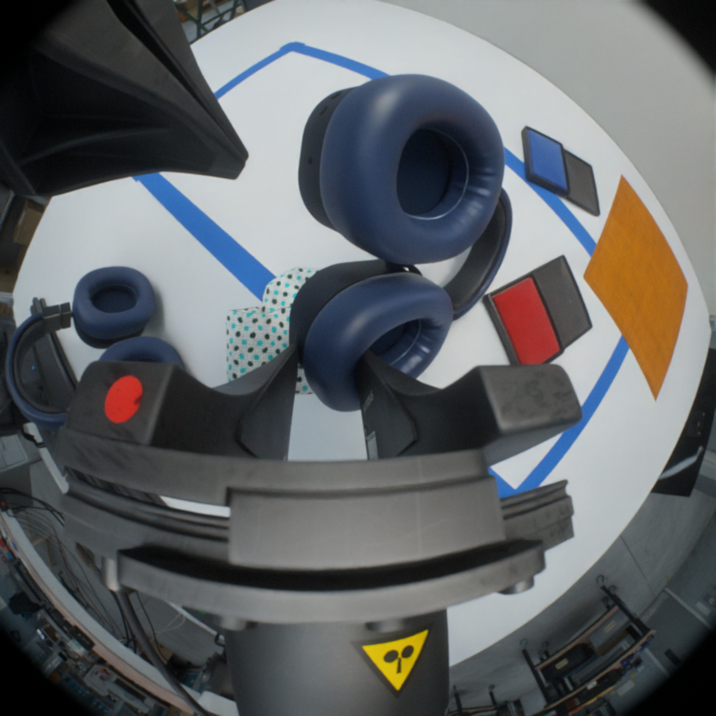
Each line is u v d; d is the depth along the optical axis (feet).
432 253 0.345
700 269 0.696
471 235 0.376
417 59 0.779
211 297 0.829
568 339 0.795
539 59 0.656
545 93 0.763
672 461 1.282
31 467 3.529
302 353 0.458
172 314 0.834
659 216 0.763
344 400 0.437
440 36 0.765
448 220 0.363
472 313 0.812
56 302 0.852
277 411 0.304
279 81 0.798
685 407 0.788
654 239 0.768
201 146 0.185
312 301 0.415
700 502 3.071
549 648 3.331
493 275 0.677
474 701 3.496
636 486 0.810
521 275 0.804
